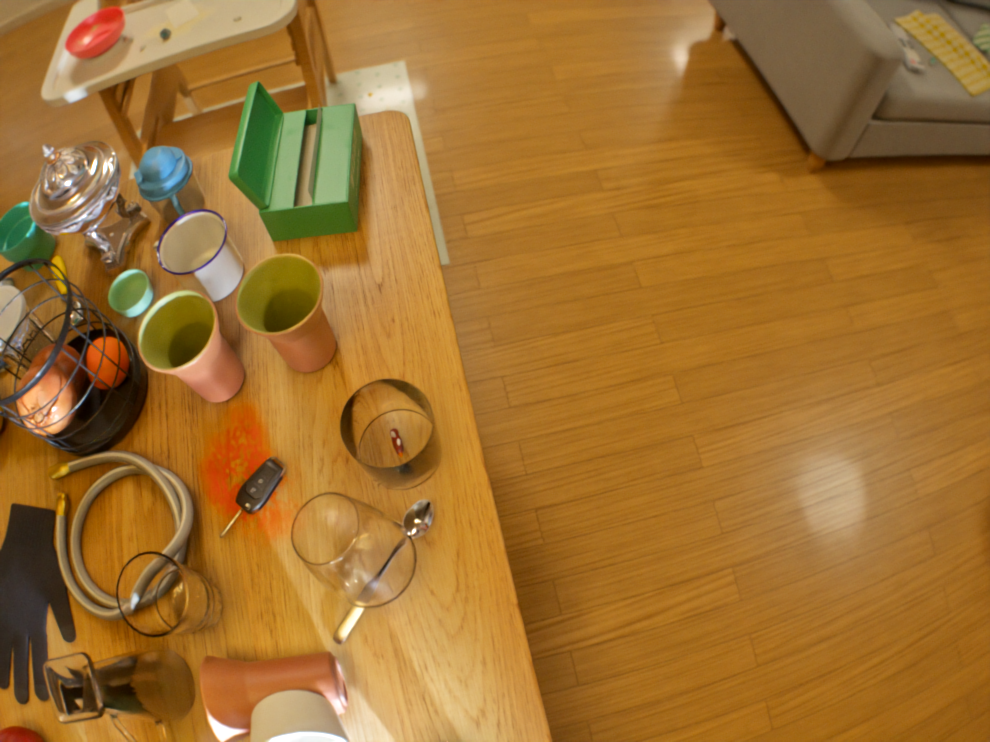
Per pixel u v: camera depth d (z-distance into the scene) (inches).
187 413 26.23
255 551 24.07
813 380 56.68
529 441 54.59
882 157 68.18
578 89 70.51
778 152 67.47
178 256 27.62
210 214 26.63
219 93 71.55
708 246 62.11
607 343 58.00
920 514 51.53
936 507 51.72
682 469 53.61
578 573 50.43
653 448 54.32
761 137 68.30
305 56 46.56
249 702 19.30
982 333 58.91
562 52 73.22
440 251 61.57
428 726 21.64
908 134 58.74
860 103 52.43
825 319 59.16
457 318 58.92
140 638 22.49
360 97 70.06
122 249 28.93
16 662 21.39
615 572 50.42
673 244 62.13
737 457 53.96
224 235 25.96
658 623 48.78
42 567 23.12
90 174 24.15
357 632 22.97
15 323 23.30
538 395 56.13
